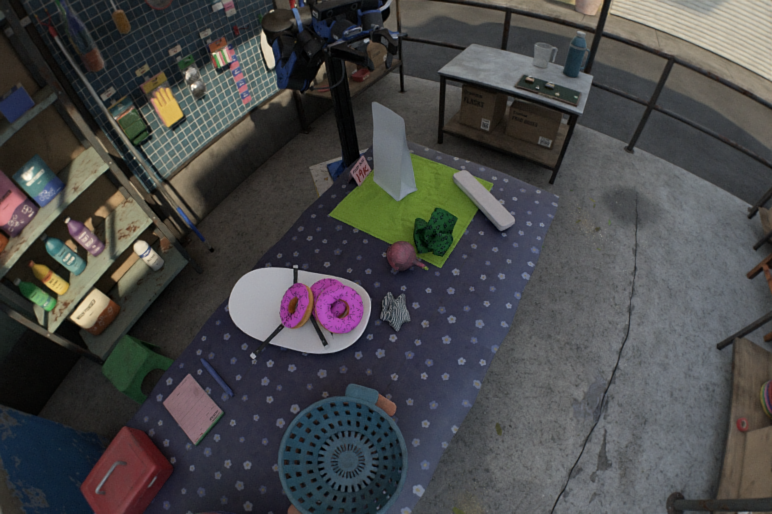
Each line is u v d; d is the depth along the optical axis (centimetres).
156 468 53.9
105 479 49.3
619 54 327.9
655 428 114.8
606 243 171.2
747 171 199.8
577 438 119.2
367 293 75.9
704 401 115.9
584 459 113.9
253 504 55.5
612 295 153.2
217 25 147.5
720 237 165.3
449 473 118.8
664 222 175.9
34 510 57.1
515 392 133.8
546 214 88.9
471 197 91.2
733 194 185.7
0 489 51.9
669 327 139.2
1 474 56.2
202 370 72.1
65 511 67.4
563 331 146.2
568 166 208.7
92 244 126.0
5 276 105.9
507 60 190.2
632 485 104.1
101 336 147.5
